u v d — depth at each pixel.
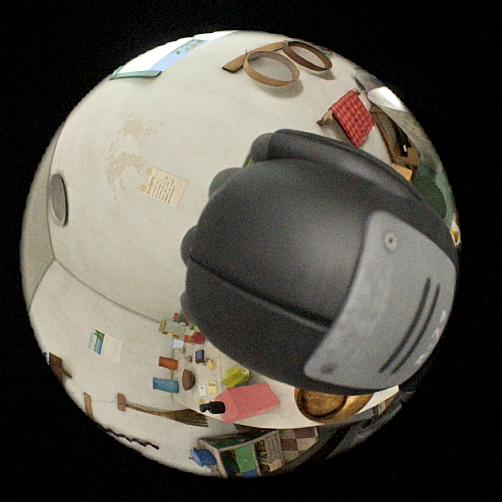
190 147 0.414
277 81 0.206
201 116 0.339
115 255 0.636
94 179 0.349
